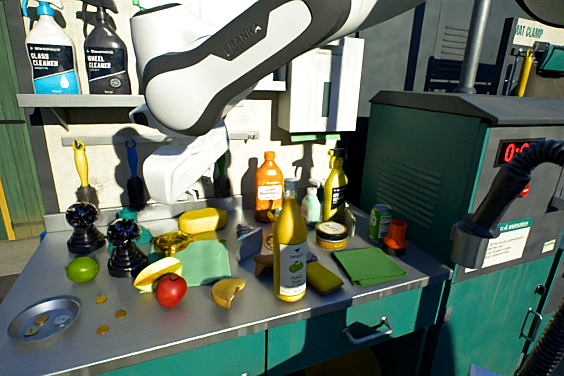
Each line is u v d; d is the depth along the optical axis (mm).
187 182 535
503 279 1059
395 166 1127
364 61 1454
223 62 310
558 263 1183
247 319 668
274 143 1205
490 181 872
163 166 476
